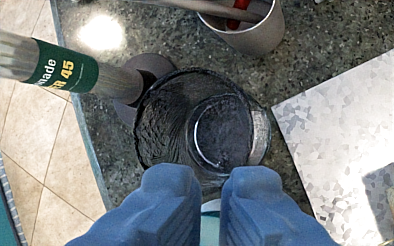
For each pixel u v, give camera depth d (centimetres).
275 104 28.6
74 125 150.4
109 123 34.6
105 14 35.5
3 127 172.0
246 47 26.2
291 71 28.1
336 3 26.7
